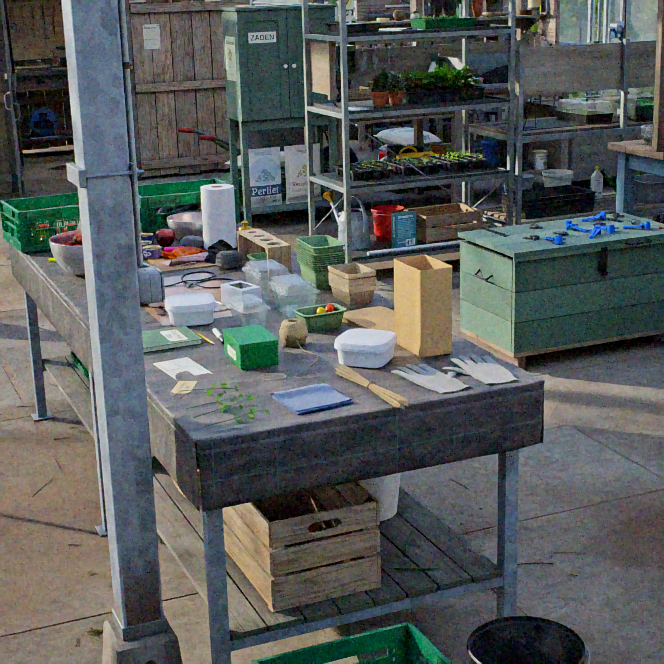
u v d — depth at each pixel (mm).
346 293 3808
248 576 3220
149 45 10818
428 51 9692
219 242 4503
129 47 10756
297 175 8937
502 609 3290
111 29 2590
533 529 4045
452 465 4581
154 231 4931
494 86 9323
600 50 7463
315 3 8659
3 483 4537
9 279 7598
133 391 2812
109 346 2762
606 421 4973
